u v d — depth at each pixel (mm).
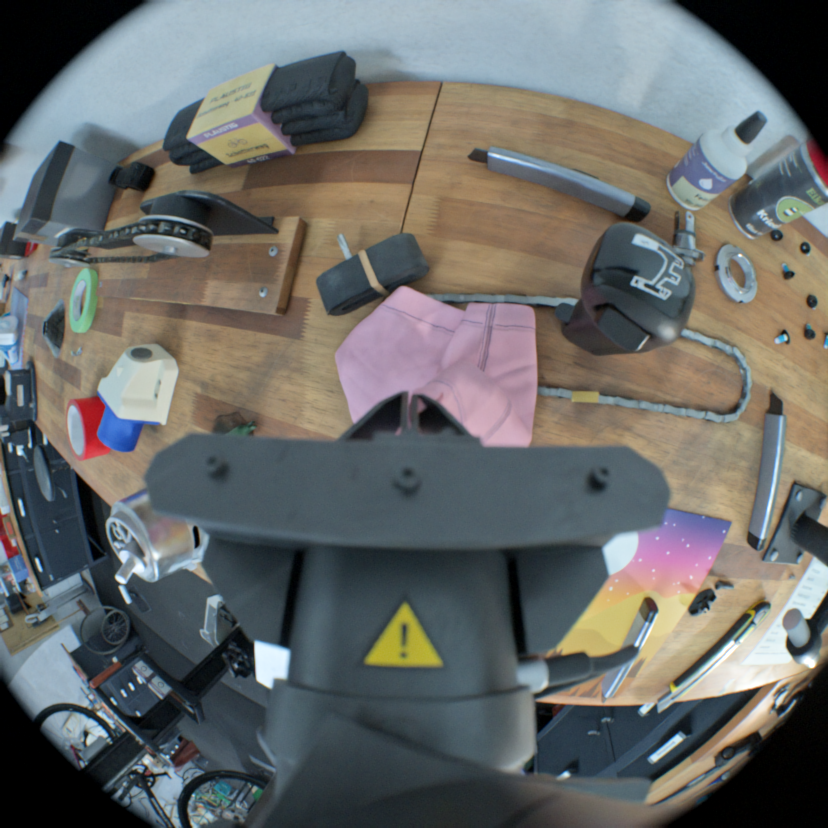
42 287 485
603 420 247
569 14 110
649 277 112
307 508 52
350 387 262
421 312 258
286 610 67
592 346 208
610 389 243
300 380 305
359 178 268
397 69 239
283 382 310
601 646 265
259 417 322
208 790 2861
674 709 437
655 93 157
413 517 51
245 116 199
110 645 1746
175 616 1759
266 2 121
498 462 60
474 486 56
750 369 196
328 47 203
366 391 260
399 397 125
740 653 216
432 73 240
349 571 61
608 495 54
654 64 122
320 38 187
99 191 329
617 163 210
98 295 365
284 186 286
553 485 56
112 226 369
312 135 254
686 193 180
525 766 957
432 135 246
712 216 191
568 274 239
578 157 219
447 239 258
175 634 1824
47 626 1510
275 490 54
